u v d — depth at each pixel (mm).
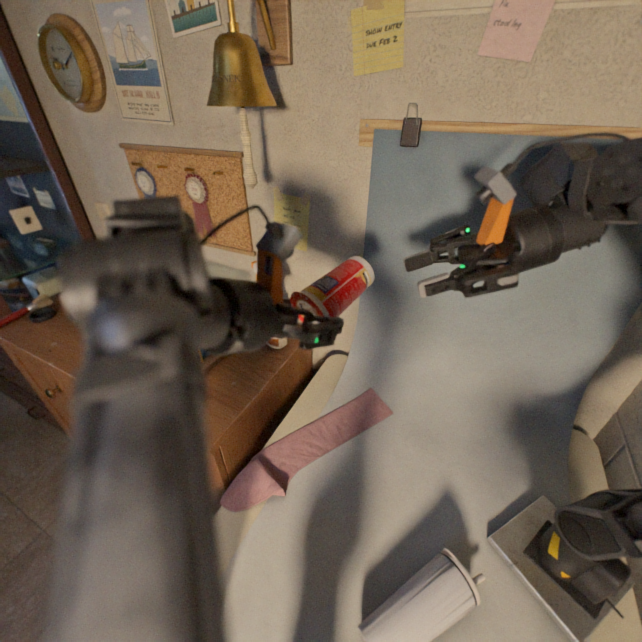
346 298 416
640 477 546
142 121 835
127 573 95
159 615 90
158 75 744
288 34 573
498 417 690
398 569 491
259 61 520
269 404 811
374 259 713
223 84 508
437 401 734
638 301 532
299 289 897
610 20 412
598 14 413
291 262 860
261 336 306
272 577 482
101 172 1020
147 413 126
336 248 775
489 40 469
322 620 442
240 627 436
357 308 840
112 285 158
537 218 364
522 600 459
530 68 468
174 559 98
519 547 502
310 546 516
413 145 555
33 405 1399
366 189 669
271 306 311
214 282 301
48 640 86
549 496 581
